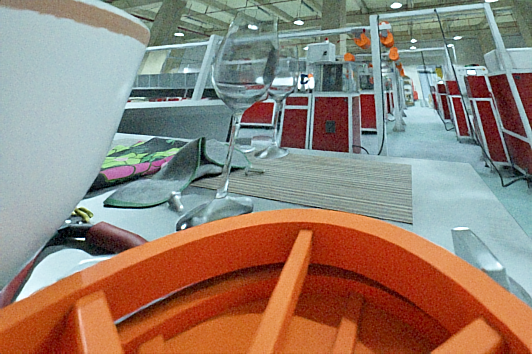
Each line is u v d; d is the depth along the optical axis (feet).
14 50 0.274
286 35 12.023
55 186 0.310
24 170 0.275
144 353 0.272
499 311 0.242
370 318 0.322
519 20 36.768
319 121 9.041
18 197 0.270
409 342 0.291
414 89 61.121
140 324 0.295
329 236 0.396
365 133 15.410
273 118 17.249
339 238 0.390
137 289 0.308
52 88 0.305
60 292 0.268
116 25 0.403
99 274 0.294
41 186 0.292
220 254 0.370
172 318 0.305
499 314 0.239
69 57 0.327
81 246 0.533
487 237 0.557
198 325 0.314
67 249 0.523
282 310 0.256
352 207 0.699
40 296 0.263
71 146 0.328
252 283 0.357
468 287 0.272
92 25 0.360
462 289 0.272
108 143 0.418
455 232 0.458
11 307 0.250
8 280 0.296
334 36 21.197
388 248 0.353
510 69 7.333
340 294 0.357
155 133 3.088
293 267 0.318
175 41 61.520
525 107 6.777
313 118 9.175
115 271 0.299
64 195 0.327
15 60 0.274
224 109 3.720
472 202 0.731
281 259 0.387
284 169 1.040
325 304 0.344
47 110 0.299
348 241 0.384
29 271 0.460
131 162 1.107
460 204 0.719
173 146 1.342
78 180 0.348
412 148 11.366
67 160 0.323
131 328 0.290
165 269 0.332
